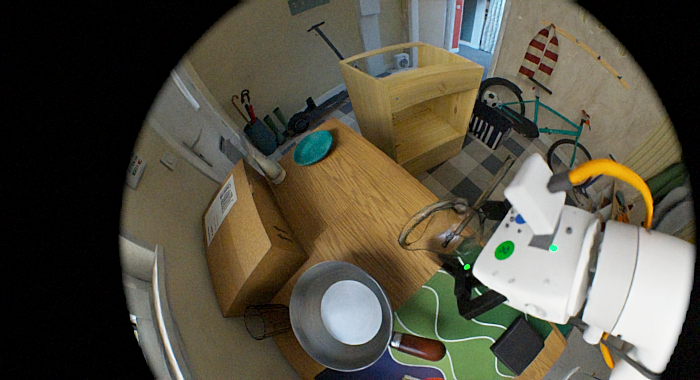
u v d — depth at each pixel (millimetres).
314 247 346
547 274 95
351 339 296
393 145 880
